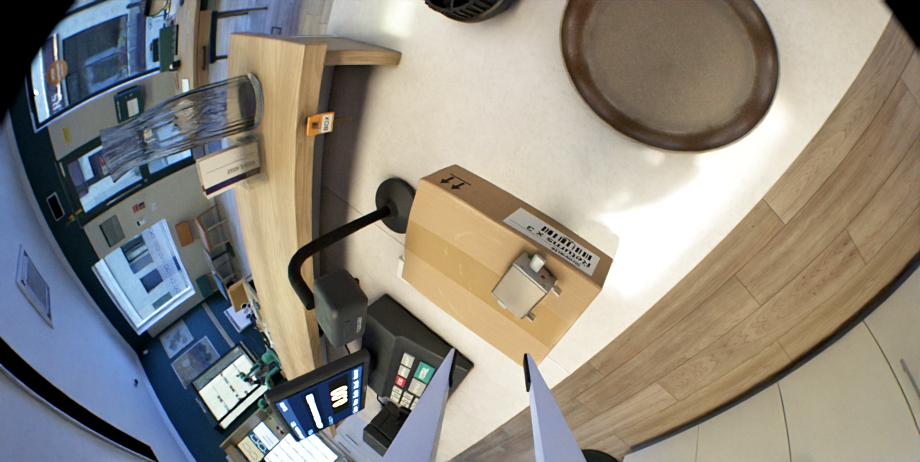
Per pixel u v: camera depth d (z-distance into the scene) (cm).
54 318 95.1
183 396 344.8
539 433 14.2
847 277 61.2
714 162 21.3
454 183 33.0
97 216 167.0
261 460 358.9
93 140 108.2
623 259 33.1
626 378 155.2
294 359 76.7
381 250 54.9
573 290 30.3
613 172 27.8
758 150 17.8
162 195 254.8
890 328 41.1
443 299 41.6
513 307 31.8
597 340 41.8
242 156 28.0
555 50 22.3
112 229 198.9
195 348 393.5
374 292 64.4
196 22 56.4
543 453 12.9
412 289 56.8
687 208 25.6
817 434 60.2
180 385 350.3
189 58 73.5
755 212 77.4
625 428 177.1
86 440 88.4
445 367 18.8
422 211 34.4
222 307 455.8
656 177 25.6
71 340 120.1
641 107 21.8
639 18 15.9
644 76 19.6
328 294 28.1
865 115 27.0
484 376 61.0
